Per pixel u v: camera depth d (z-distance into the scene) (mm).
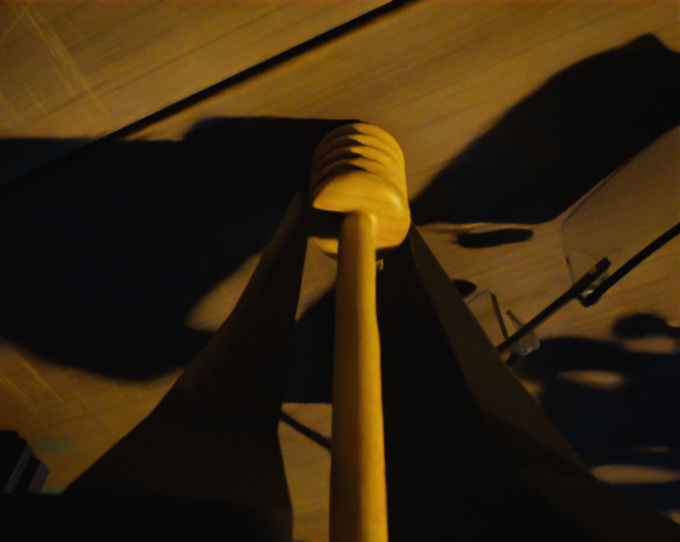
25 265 172
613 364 181
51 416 204
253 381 93
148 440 75
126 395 197
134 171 155
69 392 198
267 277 110
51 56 140
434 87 140
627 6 129
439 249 163
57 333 184
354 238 119
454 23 132
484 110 142
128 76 142
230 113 145
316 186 132
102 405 200
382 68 138
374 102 142
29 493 60
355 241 118
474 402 105
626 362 181
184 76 141
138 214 161
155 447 74
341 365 94
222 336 97
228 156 151
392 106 143
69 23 136
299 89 142
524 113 142
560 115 142
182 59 139
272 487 71
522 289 168
